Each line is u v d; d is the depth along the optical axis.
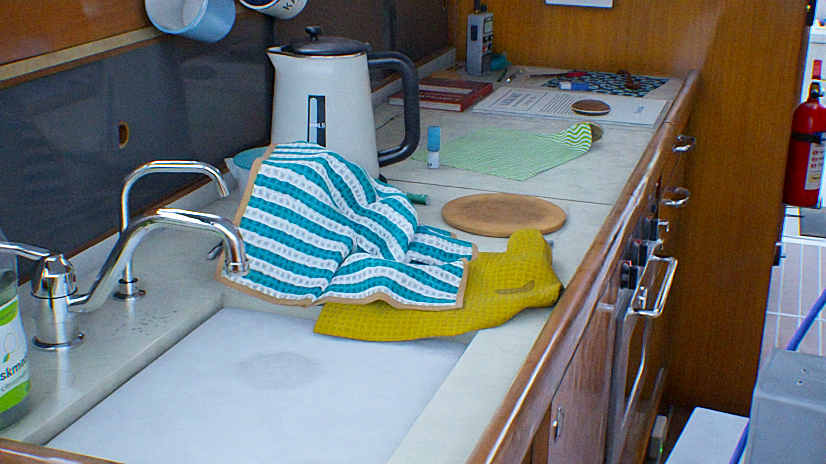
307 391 1.076
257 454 0.964
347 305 1.219
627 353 1.752
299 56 1.495
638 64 2.508
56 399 1.018
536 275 1.283
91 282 1.286
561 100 2.228
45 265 1.093
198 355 1.147
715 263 2.592
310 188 1.249
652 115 2.113
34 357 1.099
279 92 1.532
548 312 1.228
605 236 1.409
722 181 2.528
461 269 1.265
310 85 1.498
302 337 1.193
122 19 1.313
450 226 1.497
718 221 2.559
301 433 1.000
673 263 1.934
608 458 1.736
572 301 1.206
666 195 2.187
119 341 1.137
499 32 2.588
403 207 1.301
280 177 1.236
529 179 1.714
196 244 1.413
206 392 1.070
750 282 2.579
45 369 1.075
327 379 1.101
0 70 1.120
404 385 1.092
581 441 1.452
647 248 1.761
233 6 1.399
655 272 2.040
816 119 3.171
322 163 1.265
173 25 1.389
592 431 1.547
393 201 1.303
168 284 1.285
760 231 2.535
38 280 1.093
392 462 0.925
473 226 1.468
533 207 1.549
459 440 0.961
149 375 1.102
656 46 2.483
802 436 0.820
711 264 2.596
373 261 1.227
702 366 2.680
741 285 2.588
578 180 1.713
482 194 1.602
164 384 1.084
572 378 1.309
